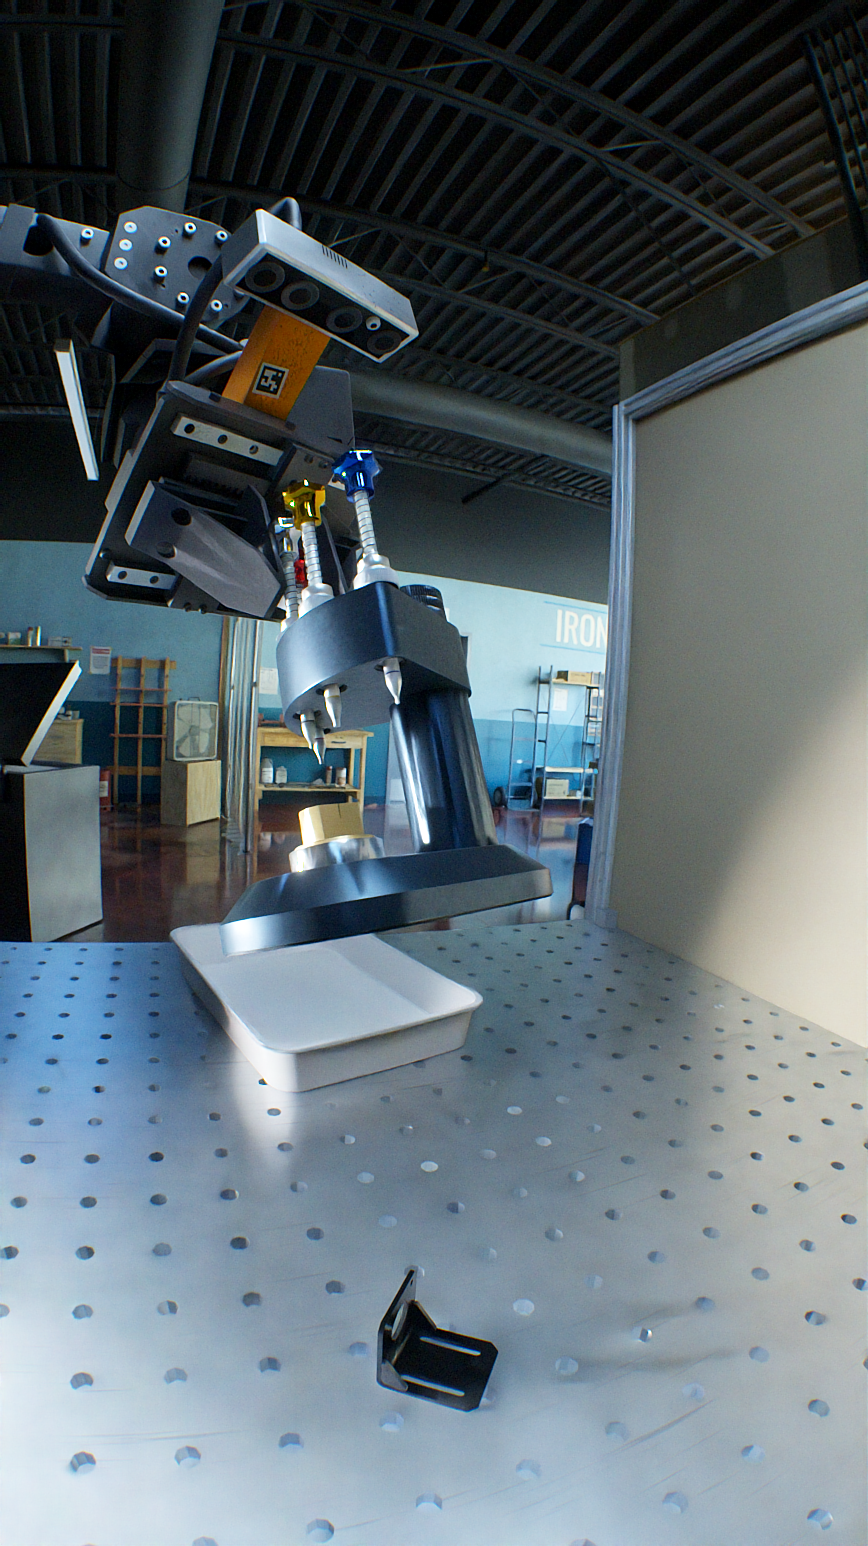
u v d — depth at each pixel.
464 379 5.524
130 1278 0.307
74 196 2.733
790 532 0.753
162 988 0.729
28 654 6.241
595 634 8.992
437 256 3.698
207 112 2.262
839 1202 0.389
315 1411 0.238
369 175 2.893
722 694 0.880
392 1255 0.361
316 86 2.143
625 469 1.031
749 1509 0.169
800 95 1.795
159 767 6.946
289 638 0.207
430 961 0.900
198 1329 0.280
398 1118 0.523
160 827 5.669
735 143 2.273
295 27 1.754
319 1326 0.296
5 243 0.201
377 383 4.181
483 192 3.016
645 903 1.027
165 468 0.225
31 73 1.724
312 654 0.197
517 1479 0.203
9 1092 0.468
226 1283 0.319
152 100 1.440
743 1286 0.322
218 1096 0.526
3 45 1.489
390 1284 0.335
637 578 1.051
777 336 0.695
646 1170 0.455
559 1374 0.268
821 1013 0.700
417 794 0.217
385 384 4.203
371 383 4.165
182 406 0.209
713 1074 0.603
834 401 0.661
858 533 0.656
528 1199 0.424
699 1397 0.248
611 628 1.075
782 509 0.761
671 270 3.531
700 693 0.922
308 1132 0.491
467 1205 0.416
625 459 1.029
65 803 2.838
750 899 0.824
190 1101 0.512
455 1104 0.550
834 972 0.689
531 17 1.678
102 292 0.228
